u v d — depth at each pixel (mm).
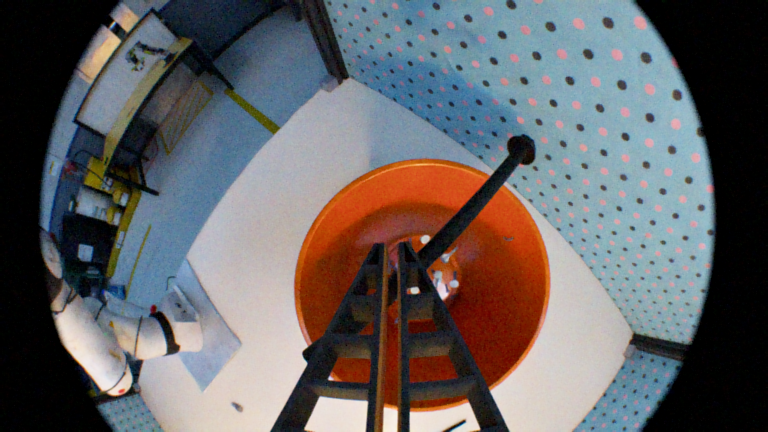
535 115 271
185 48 1046
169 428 425
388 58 410
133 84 1142
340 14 350
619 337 339
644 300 245
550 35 146
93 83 640
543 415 339
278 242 521
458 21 224
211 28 1652
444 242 109
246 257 525
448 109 433
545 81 208
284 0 1797
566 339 383
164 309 422
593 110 174
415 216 372
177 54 1058
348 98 578
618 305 356
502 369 180
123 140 1025
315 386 51
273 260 514
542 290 188
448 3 204
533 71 211
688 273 107
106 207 1482
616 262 299
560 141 265
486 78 288
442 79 365
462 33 240
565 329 390
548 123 261
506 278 268
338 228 264
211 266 535
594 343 359
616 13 57
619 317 355
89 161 1108
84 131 886
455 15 217
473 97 349
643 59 66
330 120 569
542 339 397
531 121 288
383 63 437
